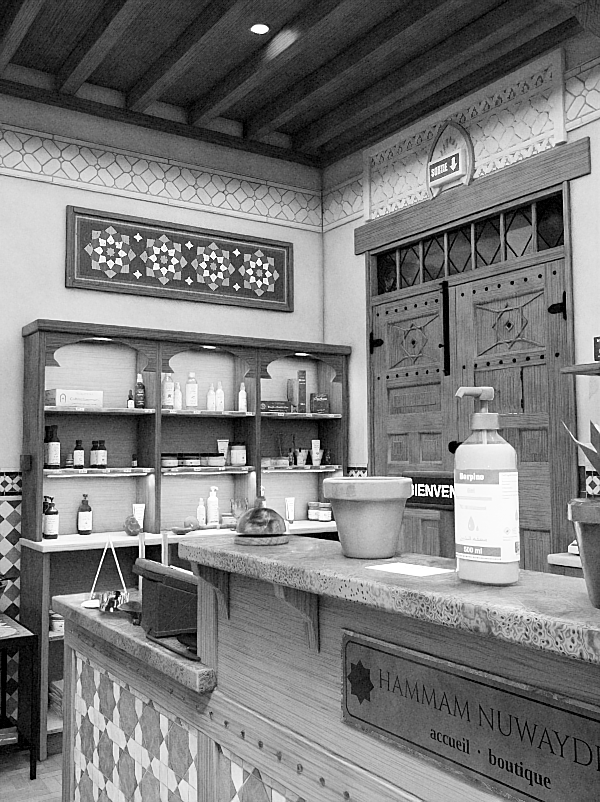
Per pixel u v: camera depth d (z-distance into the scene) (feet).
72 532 12.196
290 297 14.675
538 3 10.114
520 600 2.301
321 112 14.006
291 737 3.391
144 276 13.137
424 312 12.761
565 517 10.339
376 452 13.663
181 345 12.566
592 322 10.100
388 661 2.890
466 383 11.920
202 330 13.708
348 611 3.121
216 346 12.911
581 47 10.386
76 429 12.332
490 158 11.622
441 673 2.659
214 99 12.928
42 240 12.276
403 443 13.109
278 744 3.475
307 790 3.277
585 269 10.217
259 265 14.391
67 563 12.124
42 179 12.302
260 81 12.063
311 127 14.449
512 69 11.377
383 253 13.878
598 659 1.931
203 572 3.866
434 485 3.718
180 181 13.615
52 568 11.994
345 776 3.065
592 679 2.184
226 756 3.936
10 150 12.056
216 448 13.658
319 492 14.748
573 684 2.235
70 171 12.553
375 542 3.200
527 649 2.375
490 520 2.551
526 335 11.041
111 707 5.278
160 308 13.300
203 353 13.636
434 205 12.581
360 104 13.222
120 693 5.145
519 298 11.170
